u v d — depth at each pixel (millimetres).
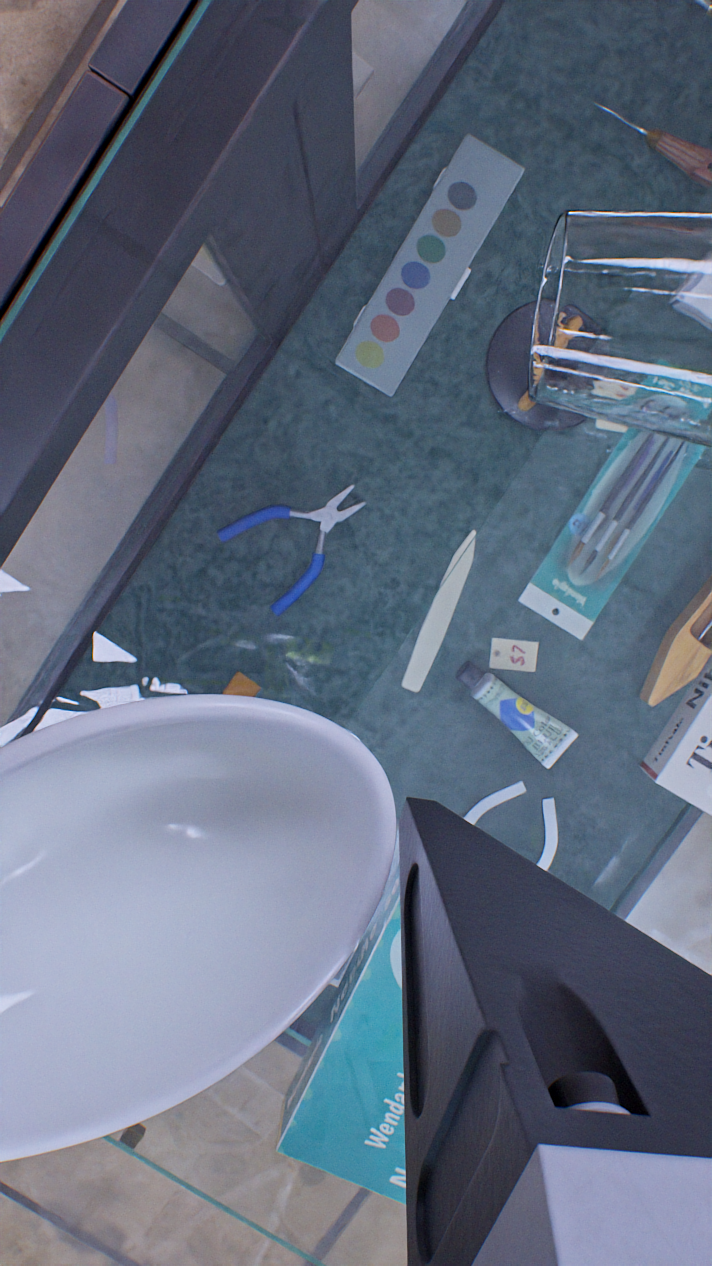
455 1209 83
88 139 317
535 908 104
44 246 325
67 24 1169
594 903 108
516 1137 70
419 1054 104
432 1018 98
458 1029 88
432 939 103
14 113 1181
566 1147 66
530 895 107
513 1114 71
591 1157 65
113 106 316
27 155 1187
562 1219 61
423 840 116
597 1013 86
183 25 311
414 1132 98
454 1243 79
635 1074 78
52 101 1181
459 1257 77
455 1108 88
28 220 320
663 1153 69
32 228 320
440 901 103
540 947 96
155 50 314
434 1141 91
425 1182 93
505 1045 78
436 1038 95
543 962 93
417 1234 91
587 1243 60
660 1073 78
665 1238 62
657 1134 71
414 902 118
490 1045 81
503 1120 73
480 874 110
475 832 122
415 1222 92
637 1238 61
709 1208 64
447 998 94
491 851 117
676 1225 62
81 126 316
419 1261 88
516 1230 67
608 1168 65
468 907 101
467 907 101
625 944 99
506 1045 78
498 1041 79
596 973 92
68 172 318
